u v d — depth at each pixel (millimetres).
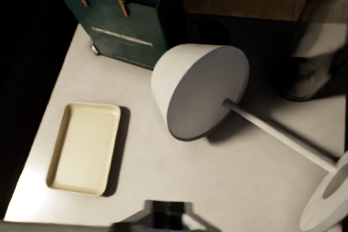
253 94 575
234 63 480
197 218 139
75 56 682
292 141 485
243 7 1735
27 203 575
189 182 536
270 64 591
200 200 522
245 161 532
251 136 546
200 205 519
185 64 422
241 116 563
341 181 381
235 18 644
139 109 605
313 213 401
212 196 520
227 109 555
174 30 505
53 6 2002
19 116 1733
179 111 463
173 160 555
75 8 499
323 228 350
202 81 454
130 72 641
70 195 566
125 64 650
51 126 627
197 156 550
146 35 486
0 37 1984
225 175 529
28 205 573
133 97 618
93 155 583
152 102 606
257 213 498
